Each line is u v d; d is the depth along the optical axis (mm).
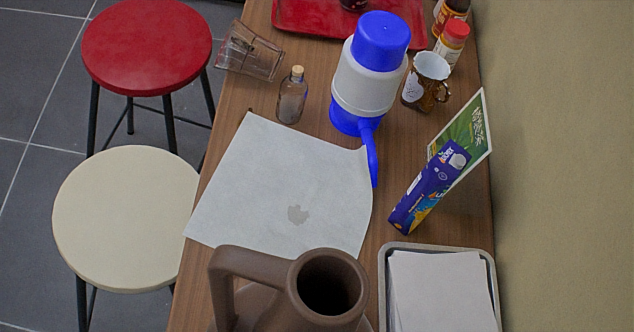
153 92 1264
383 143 891
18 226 1699
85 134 1926
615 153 557
